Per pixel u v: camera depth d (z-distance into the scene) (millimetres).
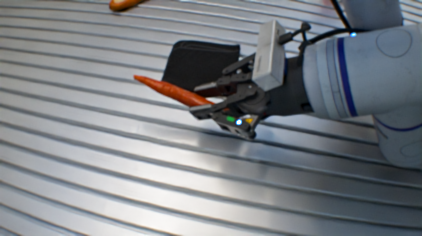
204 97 547
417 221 474
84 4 784
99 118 592
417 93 349
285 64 429
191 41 697
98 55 680
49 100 627
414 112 379
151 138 572
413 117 386
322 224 482
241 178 532
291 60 439
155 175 531
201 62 660
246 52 683
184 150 556
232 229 481
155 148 558
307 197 508
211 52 676
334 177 539
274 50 405
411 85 347
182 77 638
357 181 534
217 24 732
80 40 708
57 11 773
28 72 658
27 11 781
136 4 777
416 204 492
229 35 711
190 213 497
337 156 558
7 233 476
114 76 647
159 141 573
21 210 489
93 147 568
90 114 596
